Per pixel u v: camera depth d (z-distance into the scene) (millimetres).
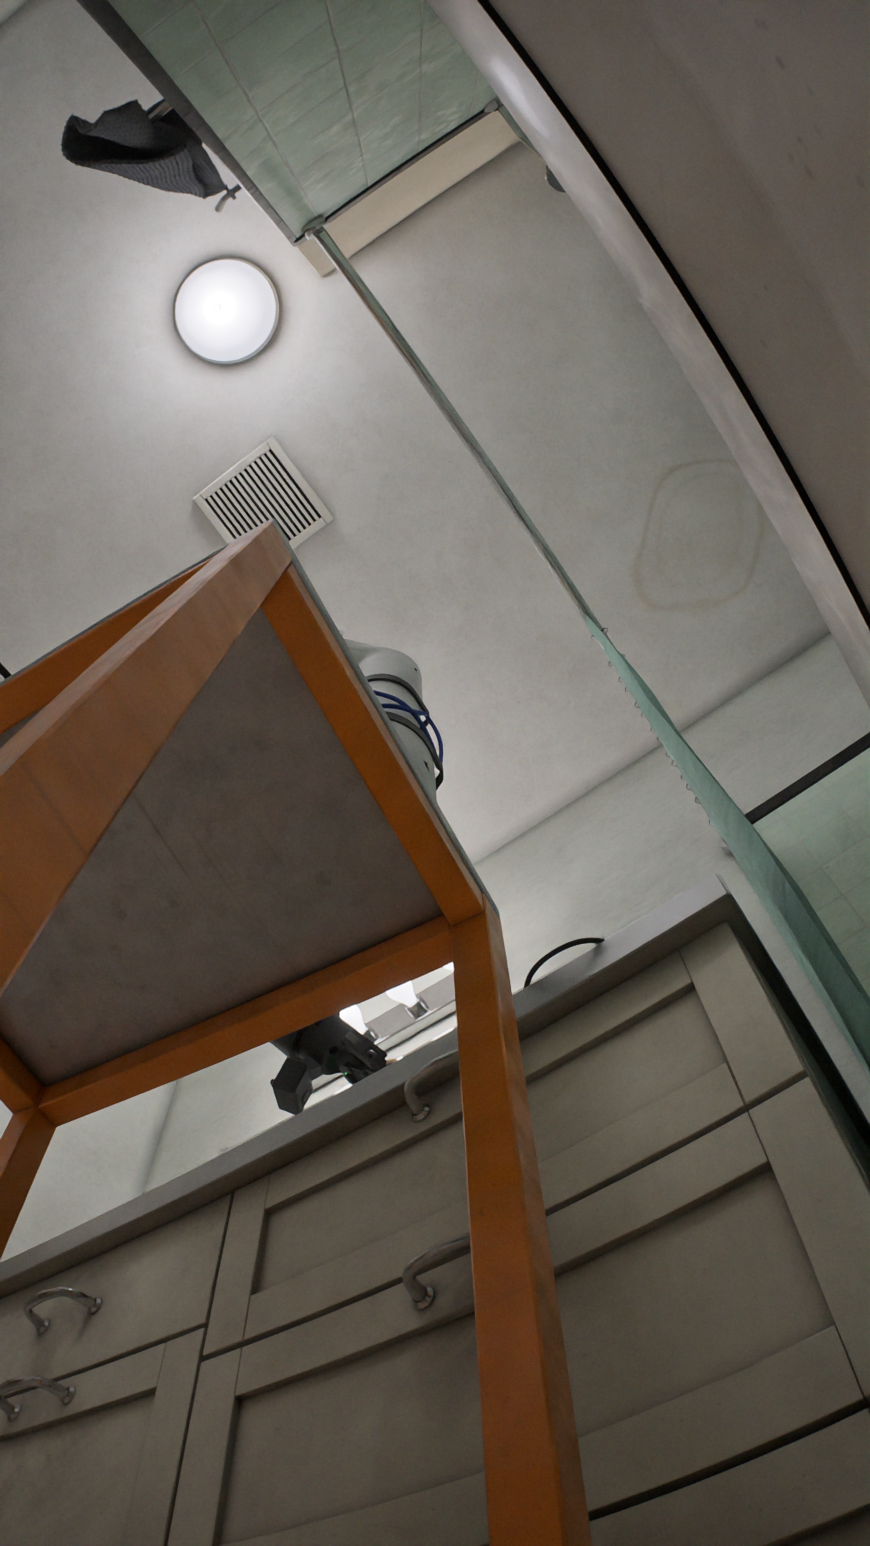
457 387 2250
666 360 2226
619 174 180
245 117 889
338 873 702
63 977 735
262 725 658
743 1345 482
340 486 2337
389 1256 715
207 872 700
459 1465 519
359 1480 547
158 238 2096
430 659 2507
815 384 176
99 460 2296
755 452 219
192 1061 731
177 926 718
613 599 2452
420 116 1300
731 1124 621
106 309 2156
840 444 183
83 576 2406
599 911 2134
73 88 1943
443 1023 2154
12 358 2190
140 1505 612
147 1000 744
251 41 722
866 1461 375
